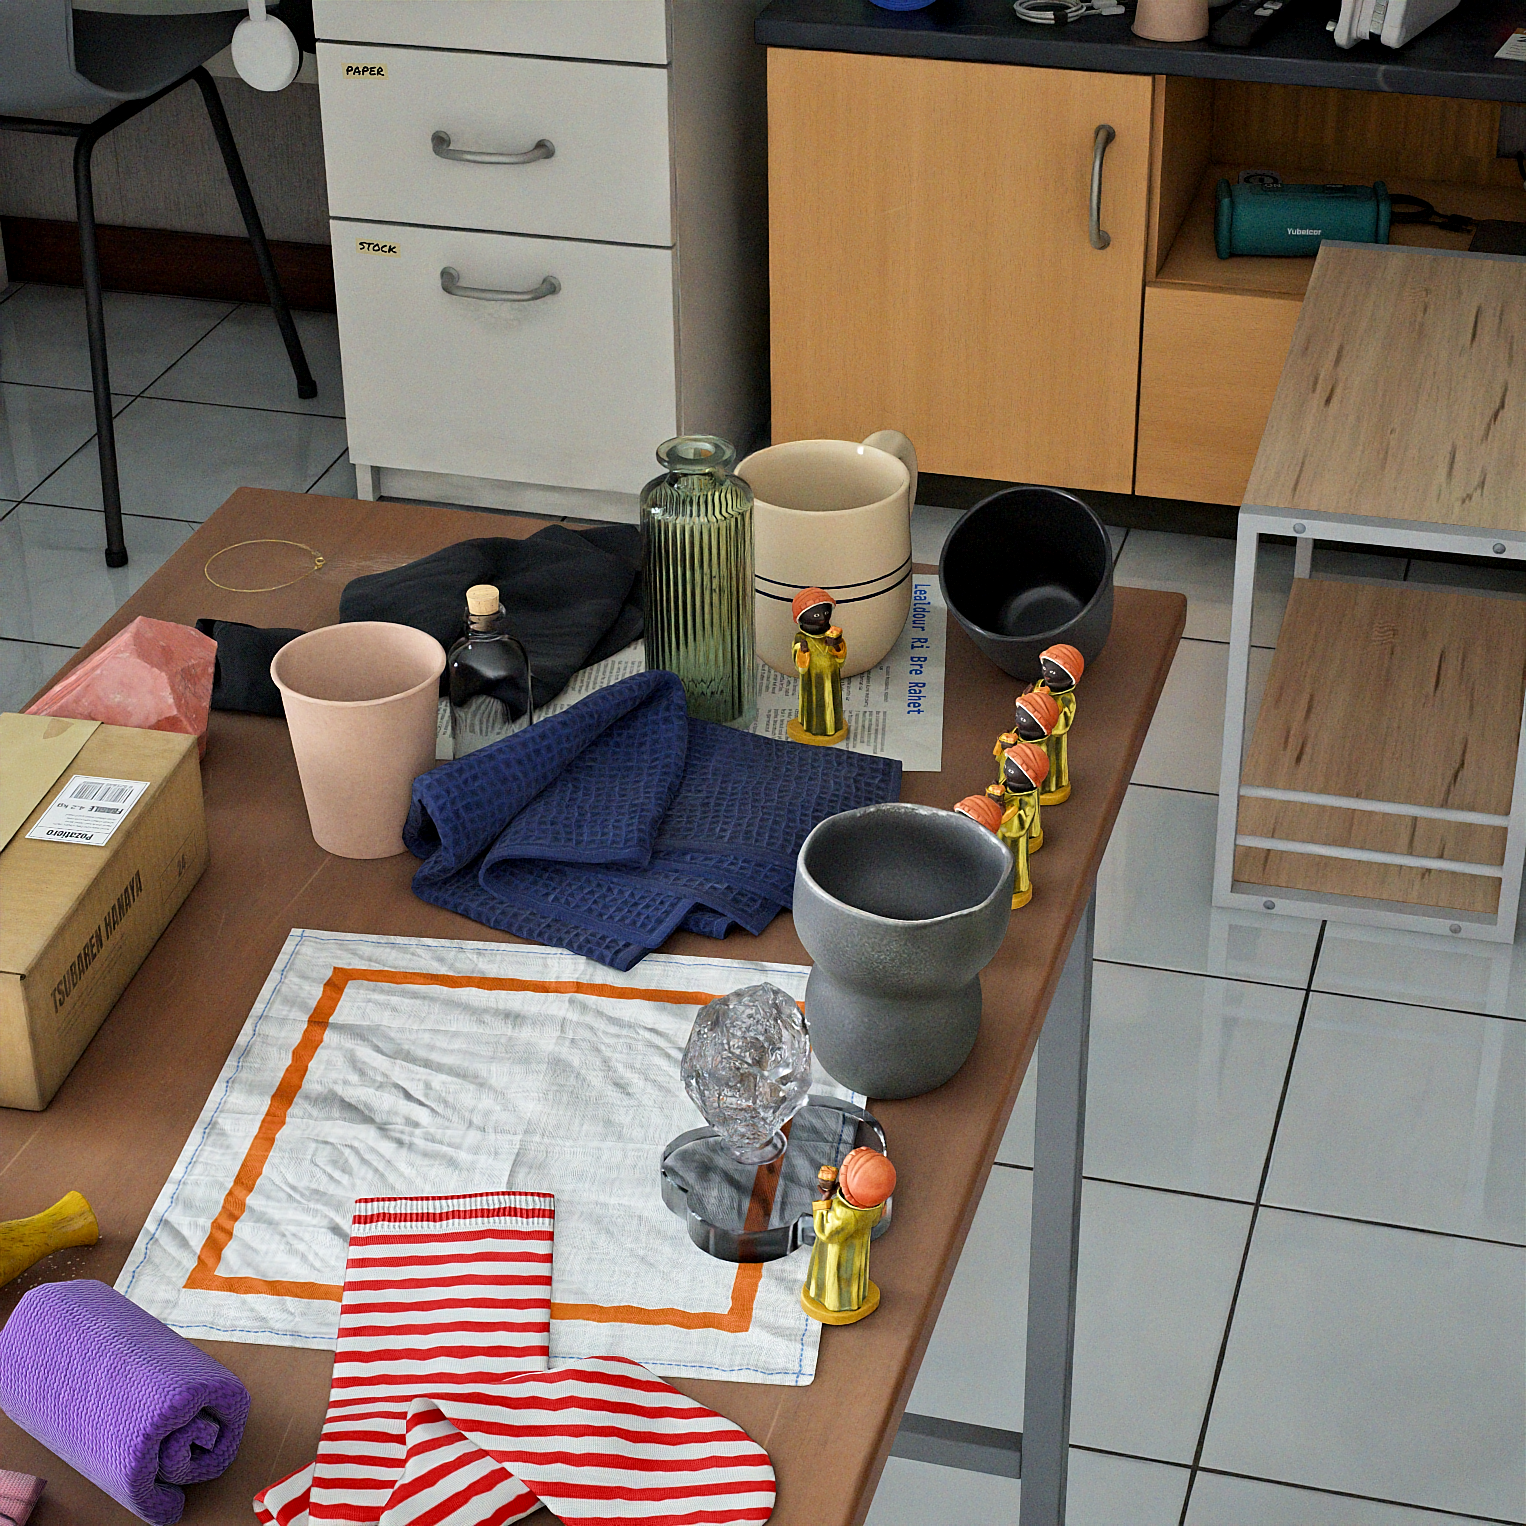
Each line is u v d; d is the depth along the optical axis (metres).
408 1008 1.370
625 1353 1.174
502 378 3.360
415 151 3.257
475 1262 1.215
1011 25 3.186
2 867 1.343
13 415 3.740
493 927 1.424
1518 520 2.582
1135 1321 2.311
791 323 3.379
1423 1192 2.437
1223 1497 2.151
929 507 3.494
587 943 1.402
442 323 3.347
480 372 3.363
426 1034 1.353
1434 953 2.721
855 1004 1.287
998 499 1.577
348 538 1.771
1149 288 3.250
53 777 1.405
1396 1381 2.250
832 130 3.260
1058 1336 1.871
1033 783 1.409
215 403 3.763
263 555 1.753
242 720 1.593
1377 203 3.273
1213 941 2.742
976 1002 1.305
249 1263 1.222
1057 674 1.487
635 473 3.372
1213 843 2.881
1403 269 3.062
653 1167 1.271
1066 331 3.298
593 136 3.195
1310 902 2.764
